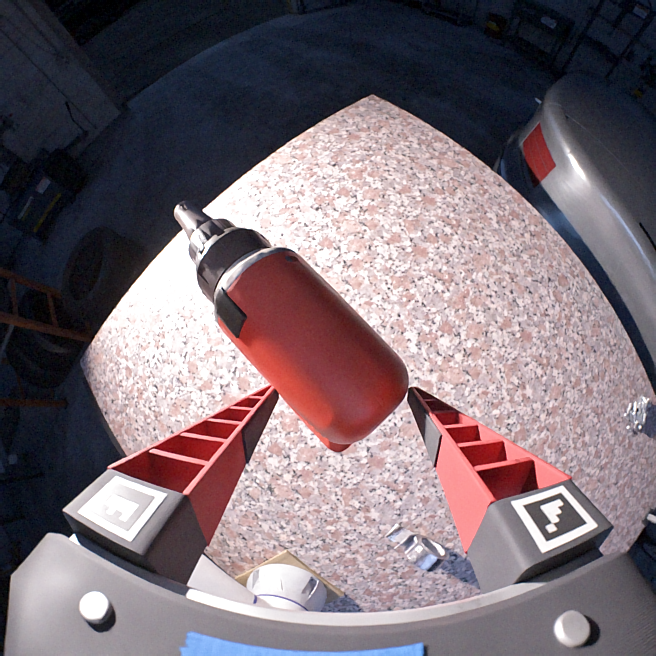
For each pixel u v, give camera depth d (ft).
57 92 4.267
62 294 4.331
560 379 1.741
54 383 4.250
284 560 1.682
